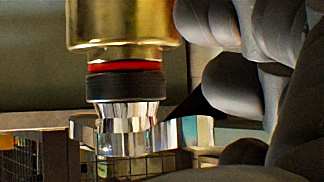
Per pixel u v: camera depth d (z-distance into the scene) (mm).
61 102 1274
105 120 242
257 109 126
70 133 294
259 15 103
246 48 113
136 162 1708
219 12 114
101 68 240
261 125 960
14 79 1239
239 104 129
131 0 229
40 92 1258
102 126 243
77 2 237
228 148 138
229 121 1151
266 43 102
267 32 100
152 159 1602
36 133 1435
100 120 245
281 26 96
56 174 1258
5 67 1233
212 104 136
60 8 1290
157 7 233
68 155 1272
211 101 135
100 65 240
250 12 108
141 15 229
